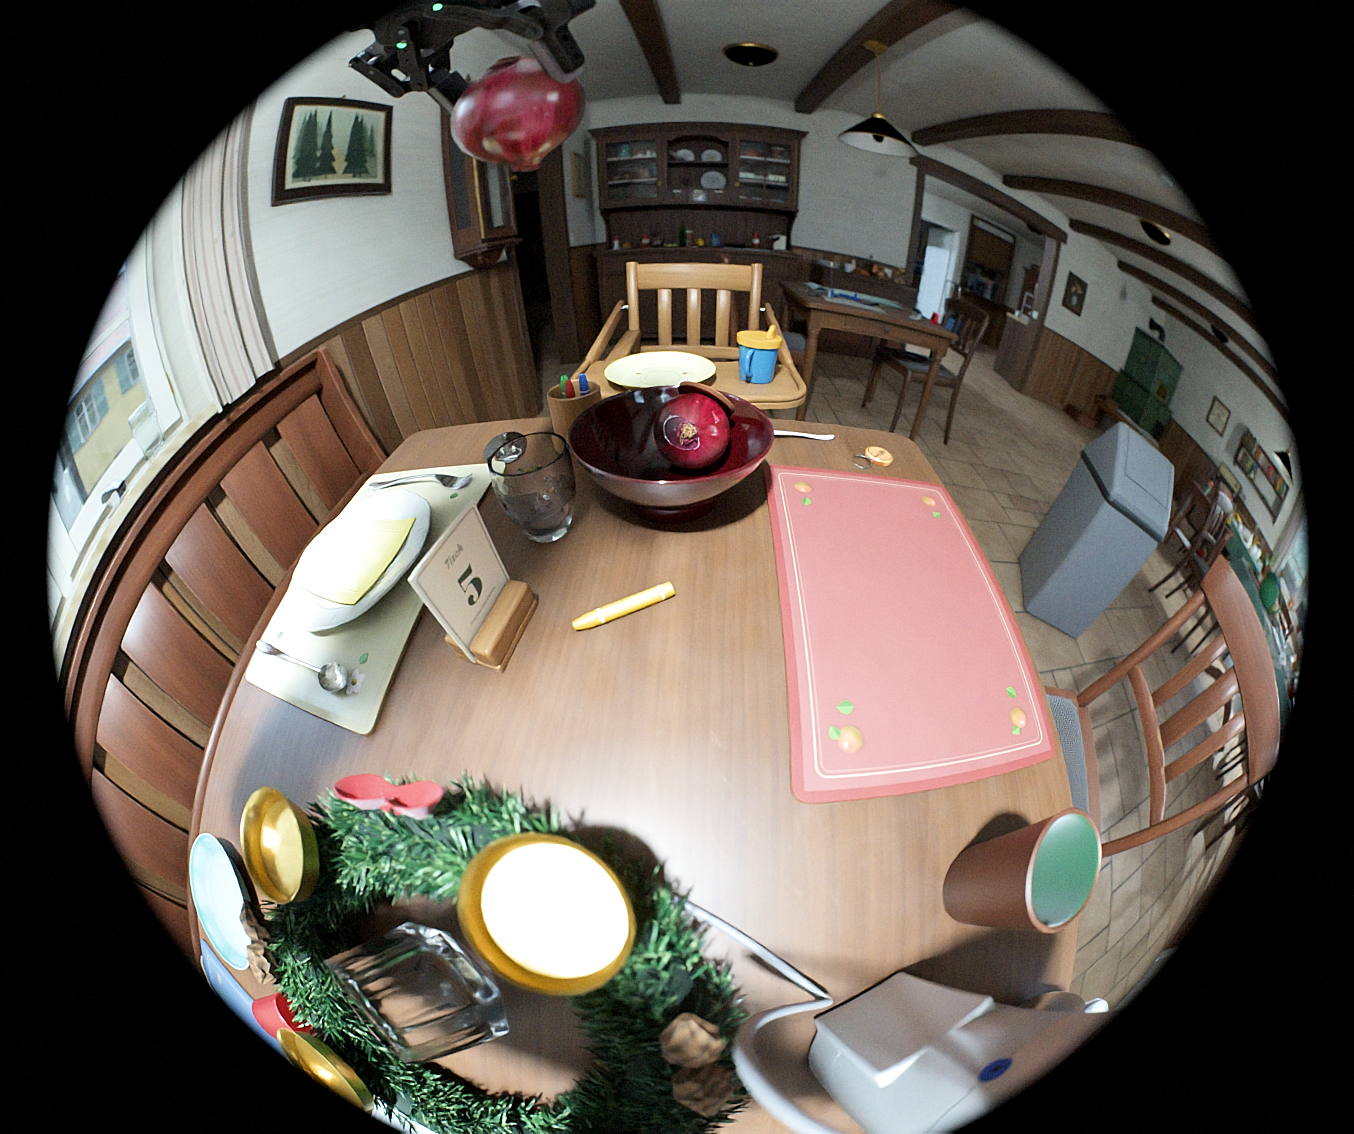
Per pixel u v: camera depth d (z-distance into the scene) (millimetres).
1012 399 2932
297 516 620
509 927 104
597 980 84
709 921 156
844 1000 110
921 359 1769
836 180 2058
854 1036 69
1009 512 1576
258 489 496
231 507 445
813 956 137
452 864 140
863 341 2905
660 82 1183
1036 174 949
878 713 241
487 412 1612
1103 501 727
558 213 1888
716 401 365
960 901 128
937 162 1582
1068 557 912
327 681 242
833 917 154
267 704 222
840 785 209
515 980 79
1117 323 1910
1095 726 776
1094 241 1313
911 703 243
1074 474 947
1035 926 66
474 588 257
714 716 252
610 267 2557
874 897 159
